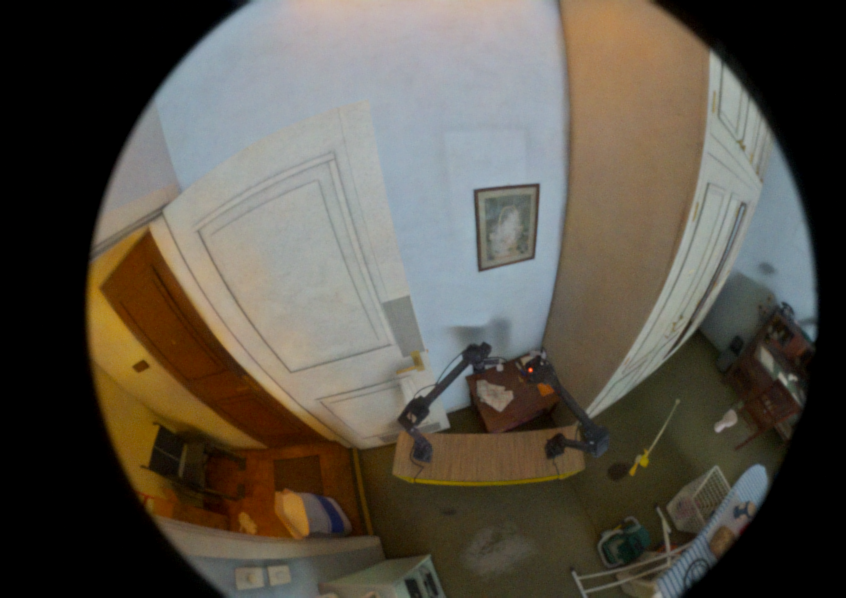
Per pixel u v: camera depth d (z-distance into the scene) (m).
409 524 1.217
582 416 0.818
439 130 0.668
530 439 1.262
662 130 0.370
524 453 1.201
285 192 0.514
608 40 0.302
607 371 1.018
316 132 0.444
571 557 0.842
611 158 0.632
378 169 0.579
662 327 0.885
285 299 0.713
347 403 1.197
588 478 1.298
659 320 0.786
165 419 0.933
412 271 1.004
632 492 1.078
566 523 1.070
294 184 0.512
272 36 0.223
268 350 0.808
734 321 1.424
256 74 0.296
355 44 0.366
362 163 0.552
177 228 0.373
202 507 0.850
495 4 0.329
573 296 1.187
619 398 1.651
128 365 0.515
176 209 0.339
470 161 0.774
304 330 0.820
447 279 1.086
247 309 0.675
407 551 1.041
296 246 0.622
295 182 0.510
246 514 0.997
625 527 0.878
